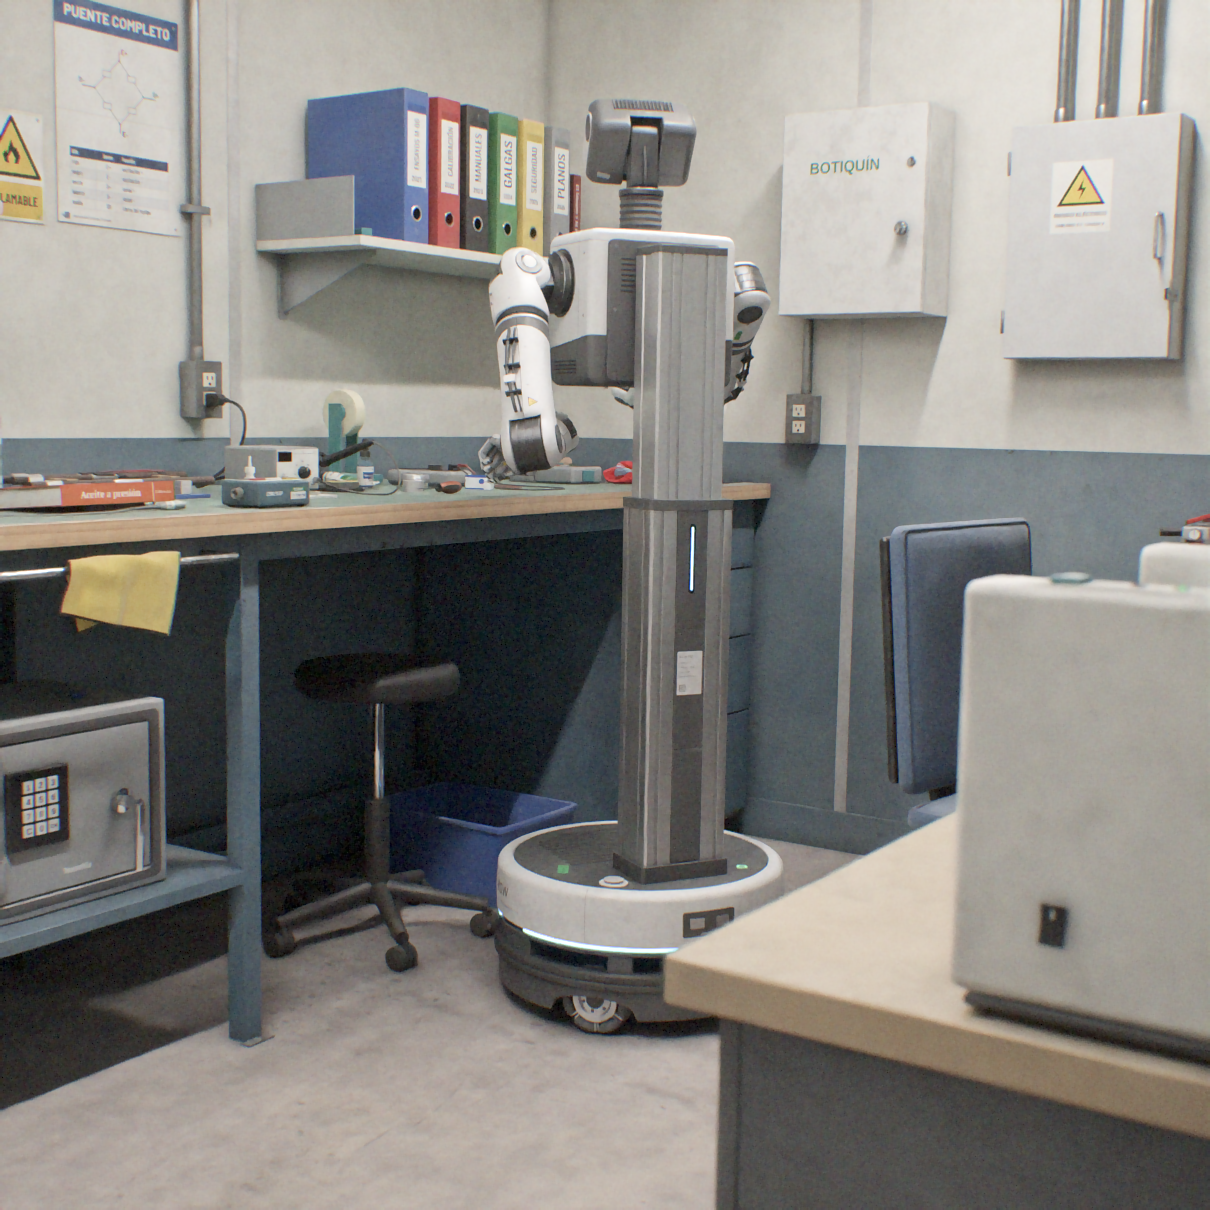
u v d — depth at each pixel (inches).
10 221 119.34
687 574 110.59
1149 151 134.19
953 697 105.72
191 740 137.64
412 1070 105.09
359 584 153.34
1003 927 34.99
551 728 152.15
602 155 114.37
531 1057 107.54
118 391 128.58
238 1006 109.12
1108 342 137.37
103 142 125.40
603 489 141.42
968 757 35.10
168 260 131.67
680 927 109.39
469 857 140.56
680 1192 89.23
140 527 96.26
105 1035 110.03
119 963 124.25
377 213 138.80
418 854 143.80
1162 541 140.12
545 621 151.48
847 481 156.01
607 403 170.55
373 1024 112.83
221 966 123.98
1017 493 146.87
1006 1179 35.23
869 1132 36.98
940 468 150.73
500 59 164.60
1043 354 140.53
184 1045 108.54
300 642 147.46
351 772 154.46
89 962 124.36
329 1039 110.01
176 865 108.50
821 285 149.23
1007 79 144.21
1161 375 139.02
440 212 140.84
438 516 118.75
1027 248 140.51
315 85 143.65
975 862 35.21
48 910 97.61
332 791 152.50
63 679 126.34
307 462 125.93
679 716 111.54
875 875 46.37
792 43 155.38
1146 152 134.33
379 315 152.78
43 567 93.11
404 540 118.73
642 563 110.33
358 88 148.12
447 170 141.18
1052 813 34.17
